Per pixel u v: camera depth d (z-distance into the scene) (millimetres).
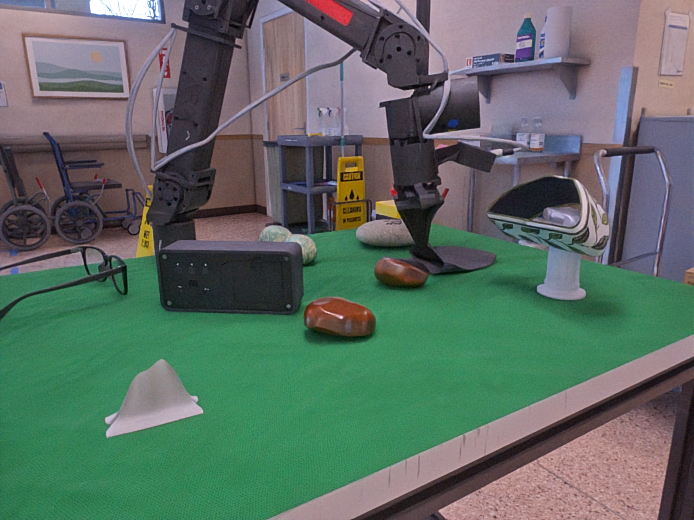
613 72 2382
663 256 2386
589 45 2459
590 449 1662
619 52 2345
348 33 601
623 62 2337
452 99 588
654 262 2218
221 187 5970
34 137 4823
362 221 3803
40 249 4468
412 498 337
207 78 653
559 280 571
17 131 4765
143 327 502
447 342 460
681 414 598
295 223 4478
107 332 490
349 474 288
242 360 429
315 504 271
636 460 1606
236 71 5783
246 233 5039
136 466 297
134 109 5279
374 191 4127
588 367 410
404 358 429
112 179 5302
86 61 4944
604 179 1837
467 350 443
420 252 693
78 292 610
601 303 554
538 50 2694
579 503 1427
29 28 4651
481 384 385
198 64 651
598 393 403
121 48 5086
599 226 499
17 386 390
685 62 2555
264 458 303
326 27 606
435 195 627
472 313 529
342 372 406
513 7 2783
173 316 530
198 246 536
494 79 2961
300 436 324
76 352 448
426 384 386
